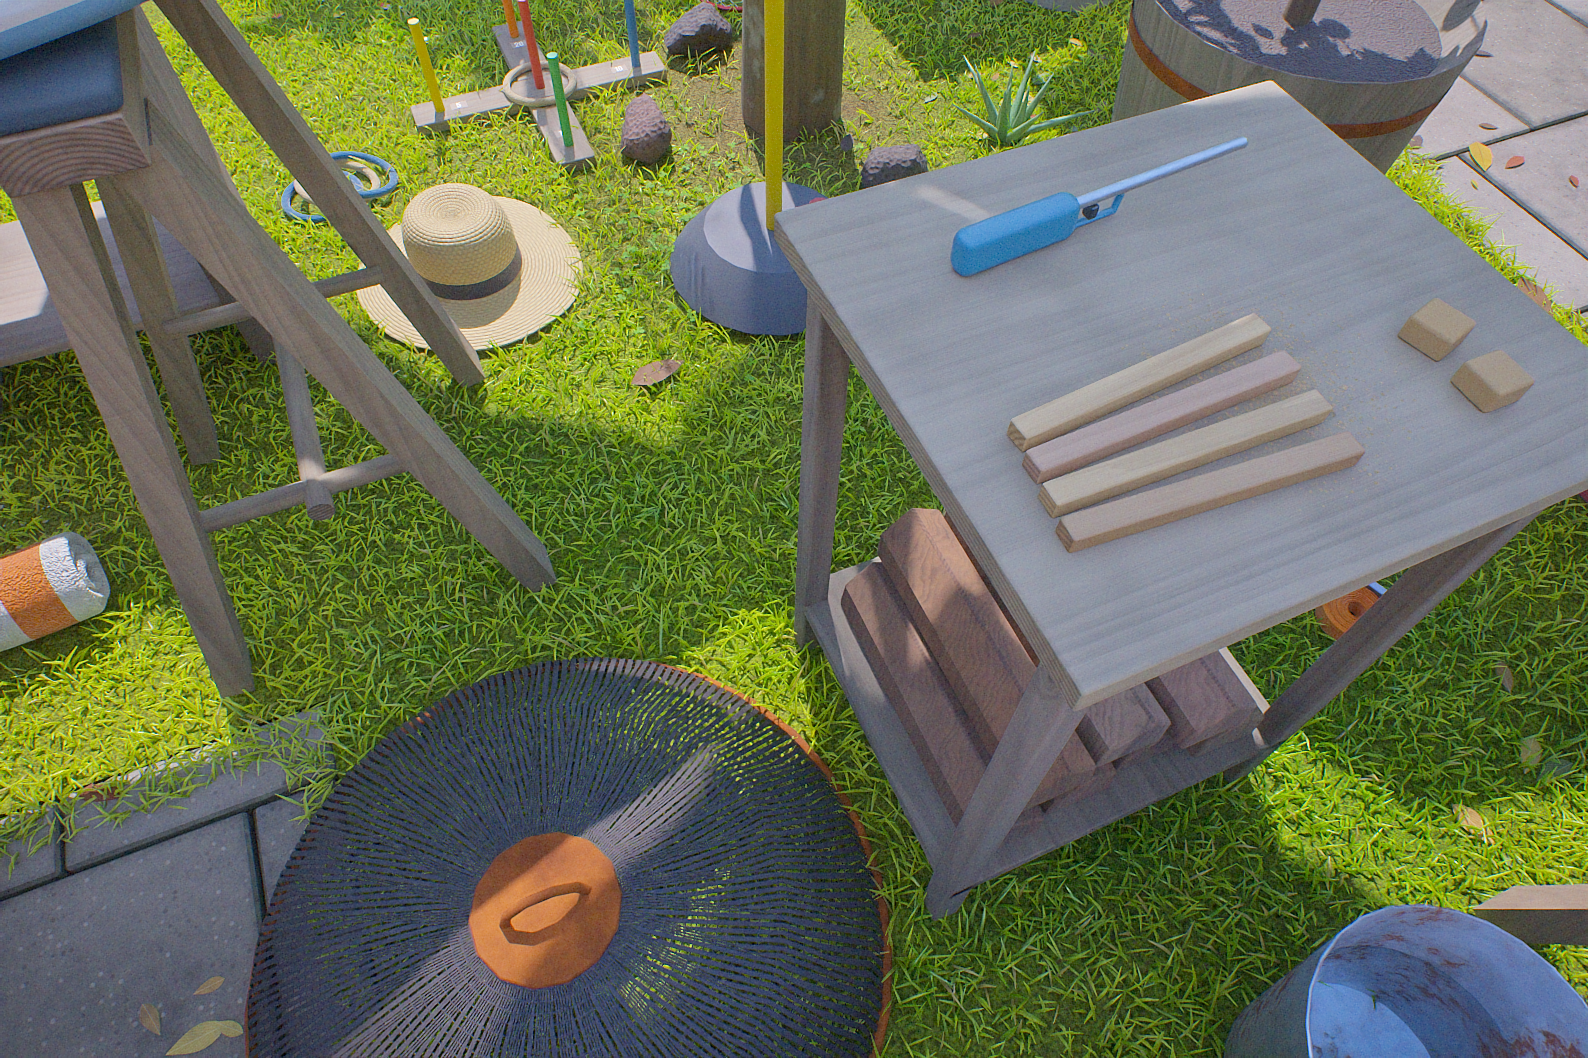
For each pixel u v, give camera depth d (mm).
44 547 1203
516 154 1782
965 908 1087
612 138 1835
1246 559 574
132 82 692
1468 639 1277
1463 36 1454
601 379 1506
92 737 1181
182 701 1173
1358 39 1489
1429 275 710
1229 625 550
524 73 1906
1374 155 1468
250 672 1203
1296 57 1459
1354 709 1223
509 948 897
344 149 1808
